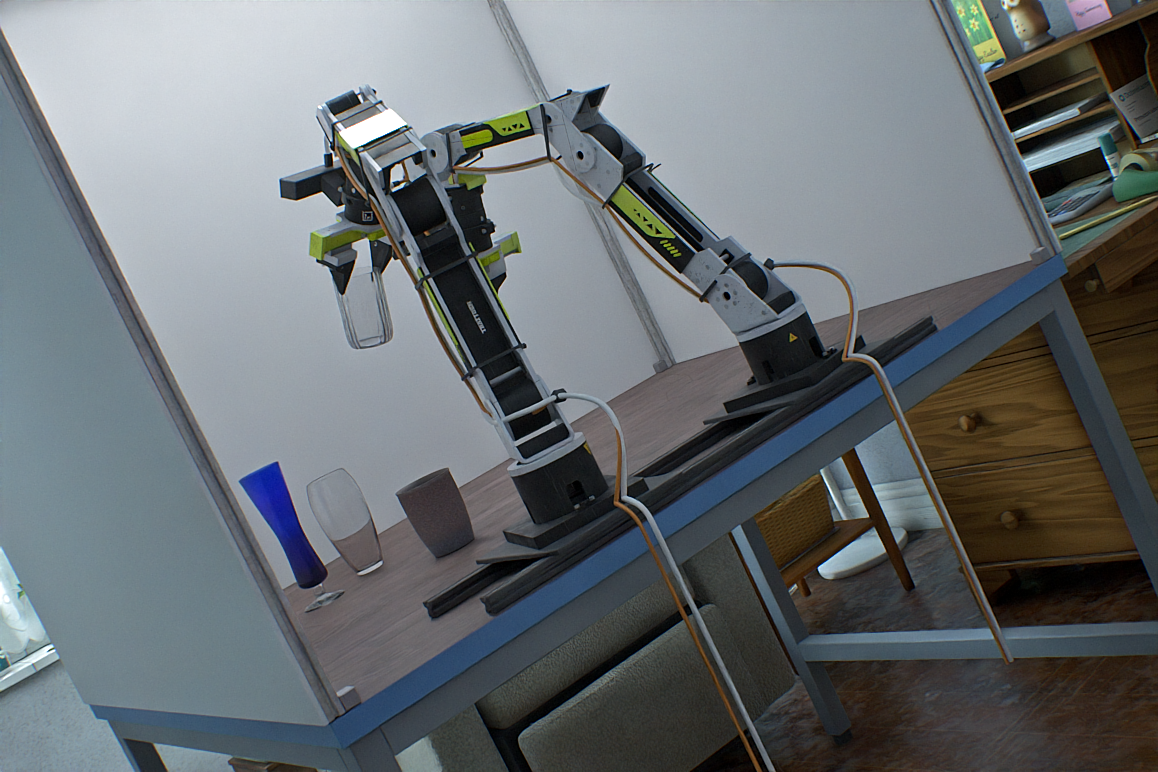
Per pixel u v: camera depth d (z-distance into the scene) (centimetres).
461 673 159.1
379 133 183.4
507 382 181.2
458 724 279.7
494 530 210.9
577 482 175.7
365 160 178.2
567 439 174.4
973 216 223.0
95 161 243.3
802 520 357.9
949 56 213.9
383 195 178.2
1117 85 280.8
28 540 211.6
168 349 244.9
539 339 280.1
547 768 280.6
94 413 163.1
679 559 174.9
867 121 230.6
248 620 153.4
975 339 204.0
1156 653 225.2
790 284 259.0
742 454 181.9
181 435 147.0
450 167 213.0
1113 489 218.4
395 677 155.8
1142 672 264.9
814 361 193.7
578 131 199.5
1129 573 309.8
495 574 178.5
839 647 283.6
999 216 219.4
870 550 397.2
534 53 284.6
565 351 282.5
